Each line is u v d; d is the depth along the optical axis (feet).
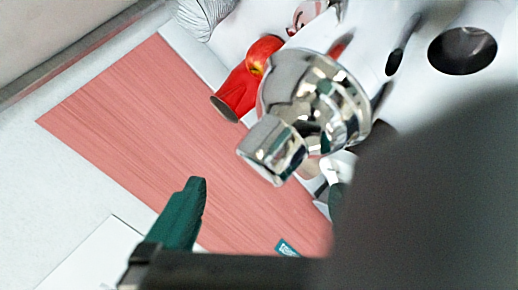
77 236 1.407
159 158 1.596
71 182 1.398
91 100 1.433
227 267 0.297
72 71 1.411
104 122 1.460
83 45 1.215
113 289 1.475
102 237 1.454
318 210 2.184
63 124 1.372
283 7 1.034
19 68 1.053
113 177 1.476
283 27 1.122
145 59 1.568
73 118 1.393
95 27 1.225
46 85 1.358
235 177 1.833
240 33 1.367
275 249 1.971
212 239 1.744
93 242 1.434
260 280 0.282
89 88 1.430
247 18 1.233
